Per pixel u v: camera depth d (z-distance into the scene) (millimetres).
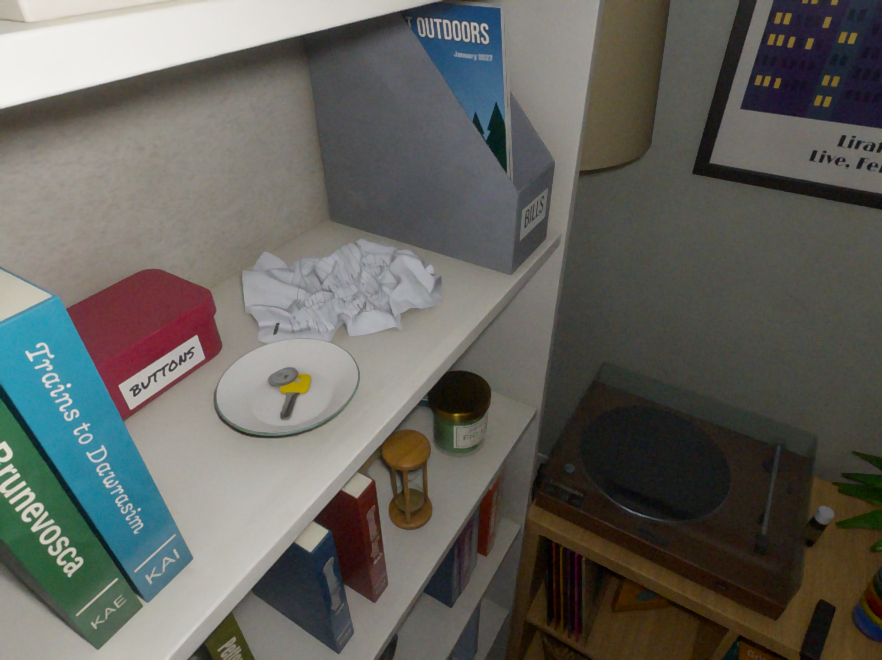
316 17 247
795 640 886
